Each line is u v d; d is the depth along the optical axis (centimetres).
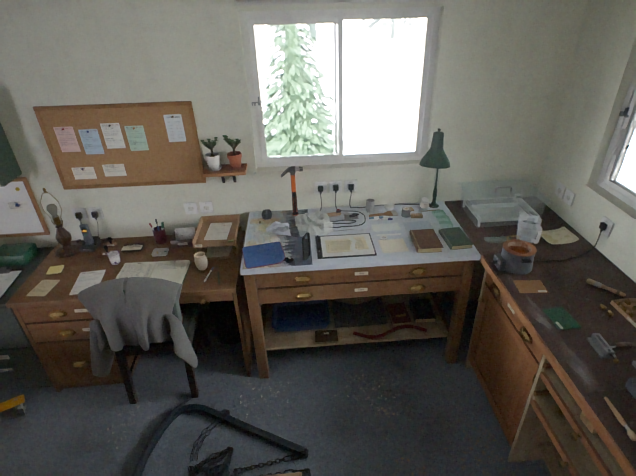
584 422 164.0
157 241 277.7
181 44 229.7
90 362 259.8
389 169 278.0
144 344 225.6
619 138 223.8
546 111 266.7
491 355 242.3
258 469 225.9
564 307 197.7
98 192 269.2
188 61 234.3
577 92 248.5
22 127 245.0
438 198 292.3
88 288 217.7
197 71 237.3
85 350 254.5
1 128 242.8
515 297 204.9
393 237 253.8
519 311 197.2
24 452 236.7
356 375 277.7
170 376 279.8
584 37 240.0
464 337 305.1
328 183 279.4
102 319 217.4
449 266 241.9
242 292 265.4
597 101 232.6
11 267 266.1
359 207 286.4
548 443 220.5
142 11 220.3
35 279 248.1
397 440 238.5
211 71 238.0
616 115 224.5
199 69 236.9
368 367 283.2
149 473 225.2
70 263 261.5
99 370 238.8
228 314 285.8
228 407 258.8
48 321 243.1
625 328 185.9
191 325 254.3
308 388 269.6
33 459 233.2
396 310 297.5
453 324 266.9
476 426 245.1
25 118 242.6
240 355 294.3
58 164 256.0
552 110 266.7
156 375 280.8
